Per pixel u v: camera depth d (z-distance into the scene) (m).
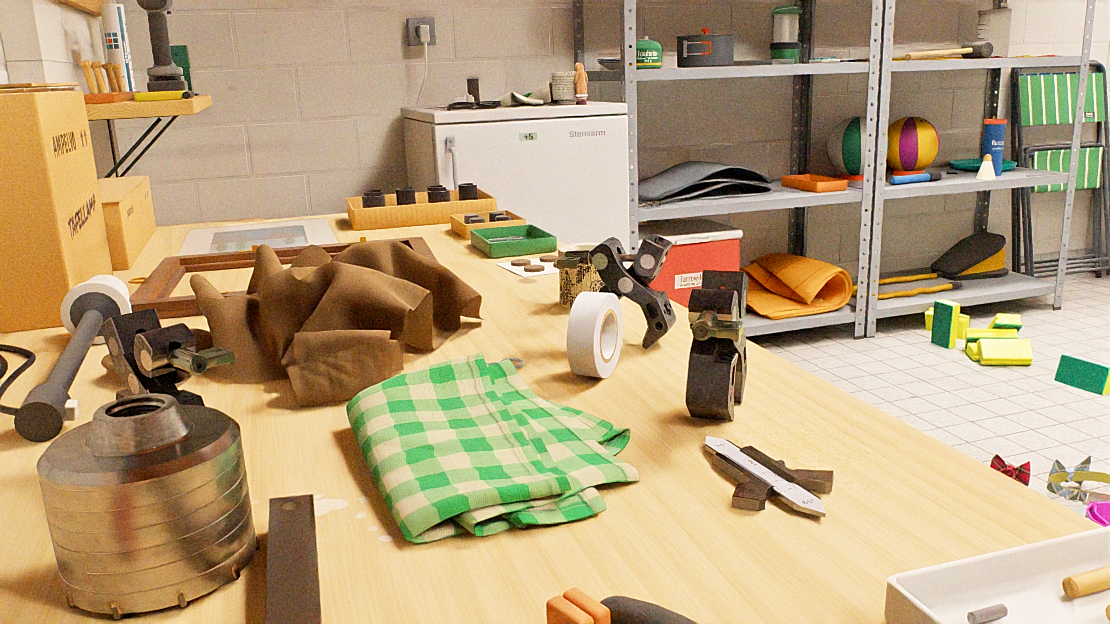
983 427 2.331
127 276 0.969
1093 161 3.678
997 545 0.373
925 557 0.366
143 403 0.370
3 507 0.440
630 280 0.643
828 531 0.390
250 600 0.354
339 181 2.857
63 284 0.764
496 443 0.453
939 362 2.840
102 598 0.339
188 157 2.699
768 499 0.421
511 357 0.645
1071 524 0.387
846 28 3.294
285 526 0.381
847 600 0.339
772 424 0.508
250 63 2.690
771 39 3.209
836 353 2.966
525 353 0.653
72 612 0.349
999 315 2.867
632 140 2.658
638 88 3.097
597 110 2.453
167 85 1.831
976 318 3.301
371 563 0.378
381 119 2.851
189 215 2.740
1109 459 2.115
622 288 0.647
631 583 0.357
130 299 0.794
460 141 2.352
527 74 2.963
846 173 3.255
